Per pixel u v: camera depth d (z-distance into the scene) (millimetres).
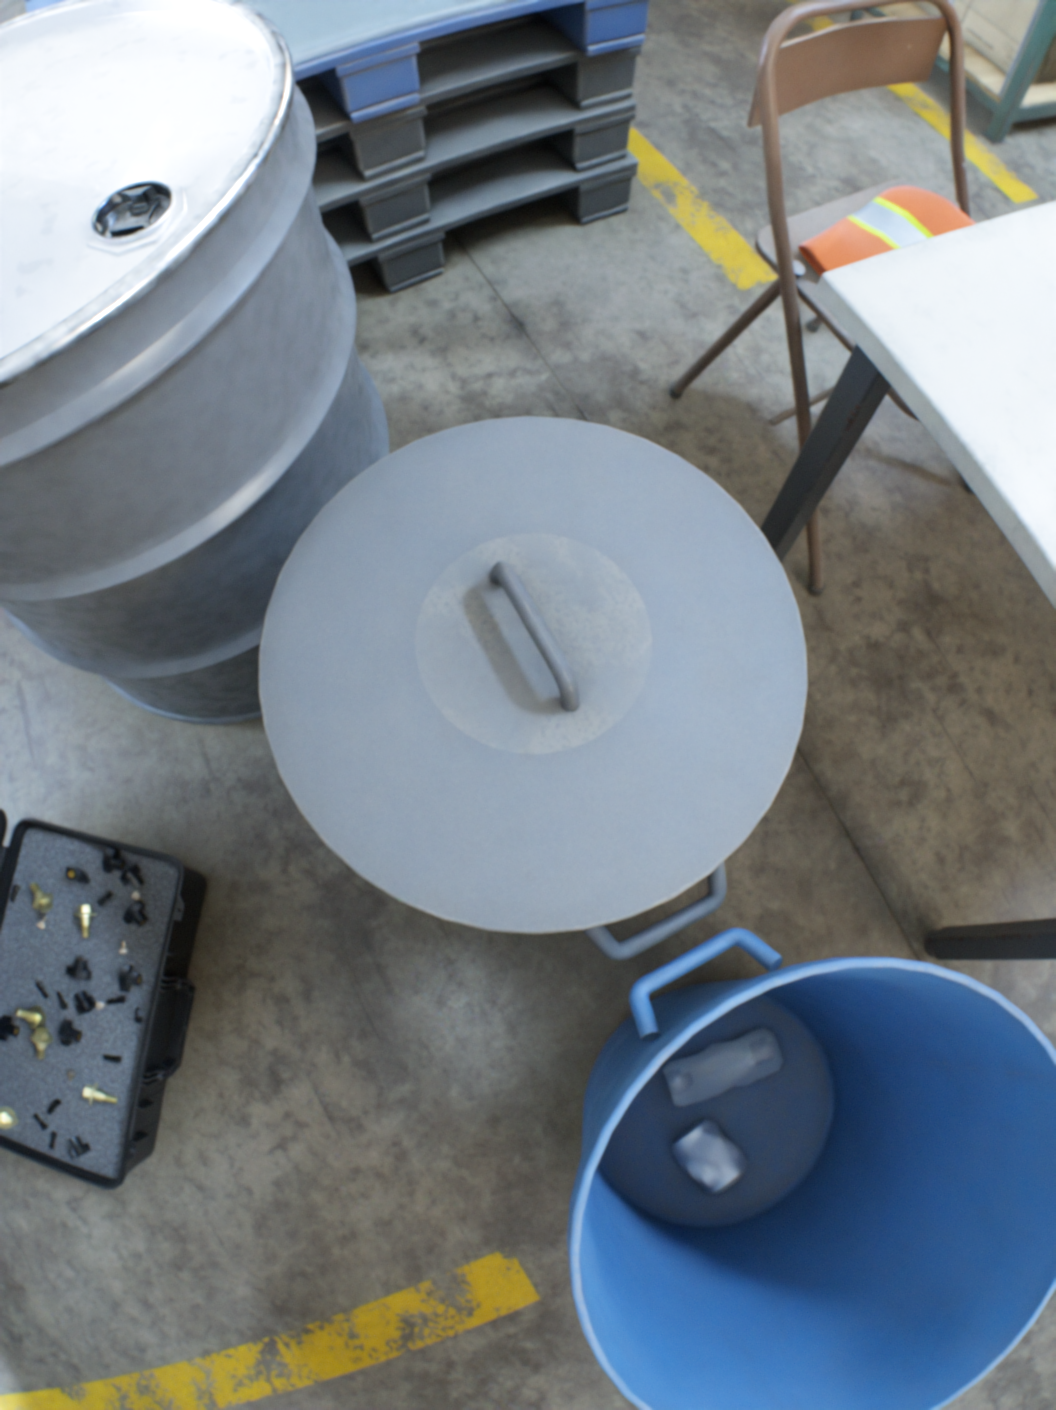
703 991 905
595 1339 547
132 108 650
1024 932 904
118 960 1079
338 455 974
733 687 708
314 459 916
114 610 884
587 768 680
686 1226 1045
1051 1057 606
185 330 607
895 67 933
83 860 1126
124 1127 1000
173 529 794
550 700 696
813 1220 952
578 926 658
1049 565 590
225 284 618
